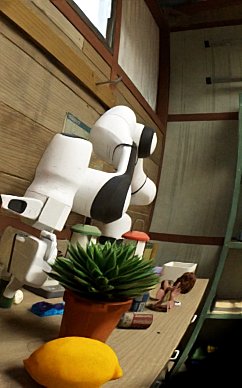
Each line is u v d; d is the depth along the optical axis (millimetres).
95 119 1246
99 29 1488
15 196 511
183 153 1927
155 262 1702
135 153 657
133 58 1854
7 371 222
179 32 2310
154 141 843
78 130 1131
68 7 1136
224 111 1800
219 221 1511
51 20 1057
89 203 542
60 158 523
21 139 911
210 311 975
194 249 1548
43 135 986
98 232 804
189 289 607
